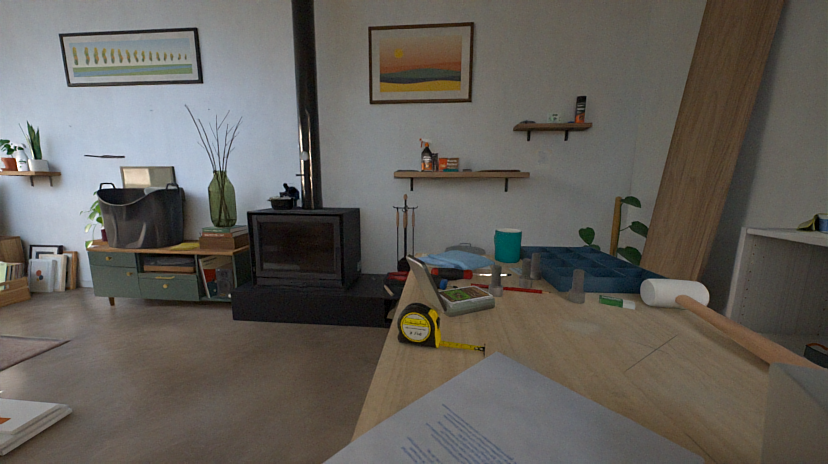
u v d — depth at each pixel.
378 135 2.373
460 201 2.393
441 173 2.177
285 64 2.355
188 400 1.376
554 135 2.252
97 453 1.106
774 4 1.249
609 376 0.370
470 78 2.225
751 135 1.386
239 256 2.259
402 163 2.389
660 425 0.295
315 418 1.275
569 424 0.294
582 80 2.176
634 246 2.200
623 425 0.293
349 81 2.330
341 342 1.880
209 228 2.257
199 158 2.542
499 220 2.387
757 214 1.353
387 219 2.471
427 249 2.479
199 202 2.604
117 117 2.554
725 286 1.497
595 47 2.136
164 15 2.384
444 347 0.433
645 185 2.095
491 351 0.423
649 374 0.374
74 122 2.597
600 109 2.195
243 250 2.298
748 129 1.400
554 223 2.351
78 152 2.638
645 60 2.119
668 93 1.898
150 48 2.422
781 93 1.267
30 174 2.514
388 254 2.517
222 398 1.390
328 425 1.239
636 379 0.365
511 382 0.356
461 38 2.196
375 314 2.053
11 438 1.111
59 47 2.506
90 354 1.736
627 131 2.201
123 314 2.258
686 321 0.519
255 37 2.345
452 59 2.224
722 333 0.478
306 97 2.112
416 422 0.296
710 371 0.381
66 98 2.570
